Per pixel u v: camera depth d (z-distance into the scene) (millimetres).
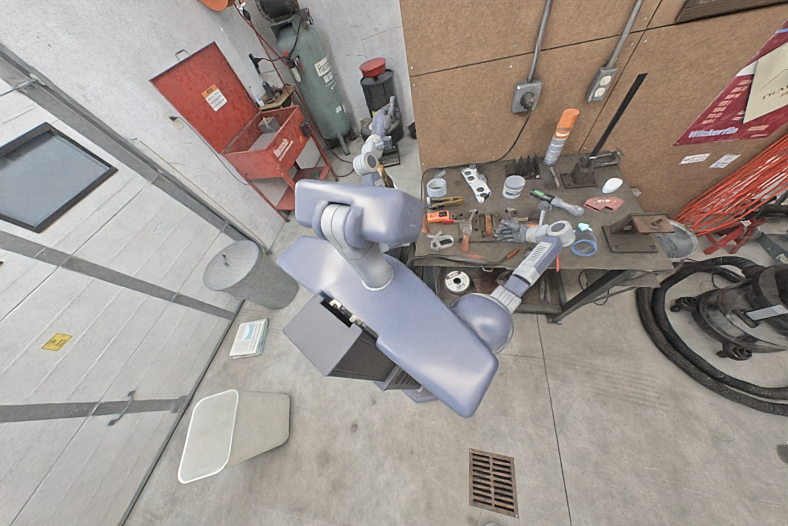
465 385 296
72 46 1194
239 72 2102
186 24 1685
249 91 2208
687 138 1040
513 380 1393
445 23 819
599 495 1078
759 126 962
